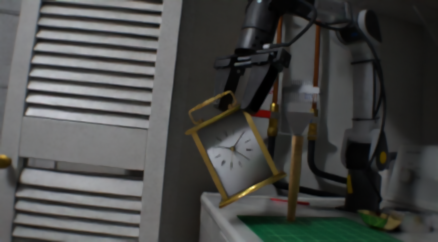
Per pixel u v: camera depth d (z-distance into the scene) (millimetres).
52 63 688
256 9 505
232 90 525
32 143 668
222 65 530
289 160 952
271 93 951
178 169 843
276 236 432
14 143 664
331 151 984
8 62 1405
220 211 579
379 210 670
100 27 707
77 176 690
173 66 712
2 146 660
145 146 694
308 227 494
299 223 518
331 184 978
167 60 712
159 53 711
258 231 452
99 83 711
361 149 668
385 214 533
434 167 765
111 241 680
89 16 704
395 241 433
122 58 707
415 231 498
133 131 693
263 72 460
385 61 1048
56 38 692
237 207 629
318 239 429
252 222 503
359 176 657
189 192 885
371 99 664
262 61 461
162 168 695
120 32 710
